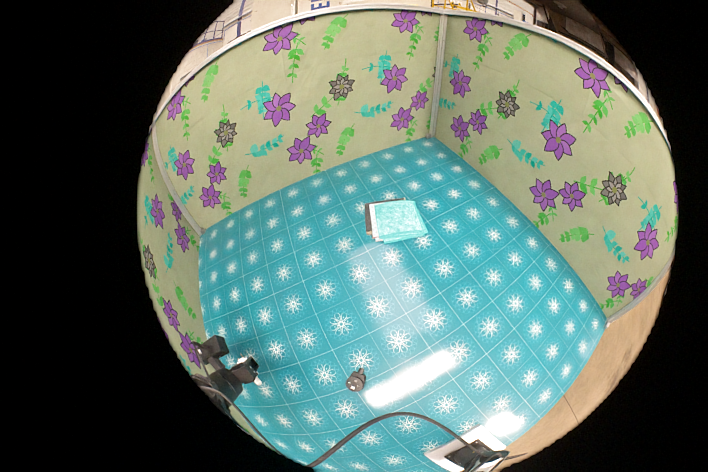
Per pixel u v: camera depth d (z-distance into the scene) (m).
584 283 0.474
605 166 0.330
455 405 0.302
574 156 0.410
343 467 0.132
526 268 0.524
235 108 0.399
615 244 0.347
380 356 0.381
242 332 0.357
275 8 0.440
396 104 0.727
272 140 0.553
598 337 0.342
